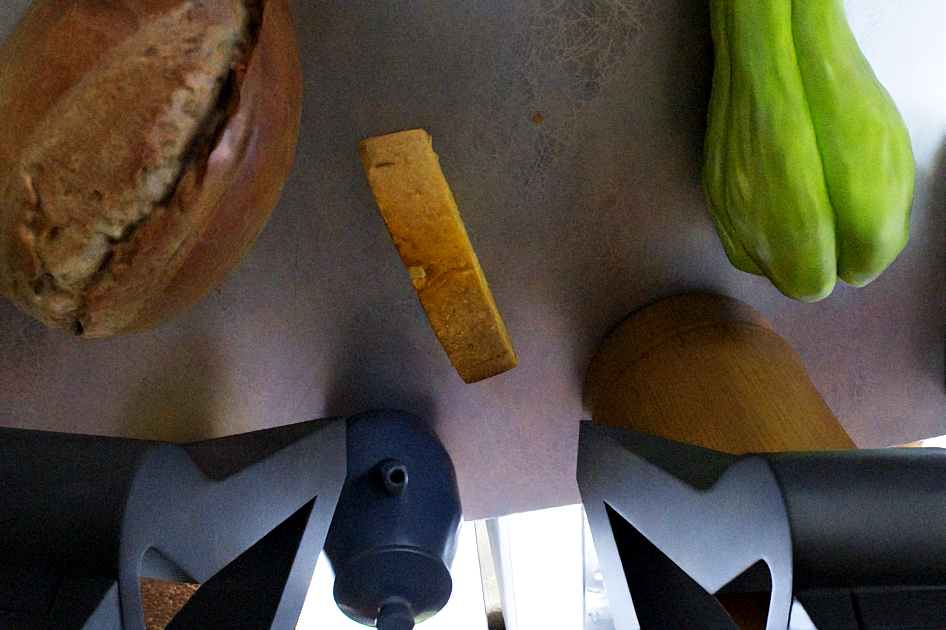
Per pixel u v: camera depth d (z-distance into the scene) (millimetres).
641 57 317
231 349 362
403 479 313
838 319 395
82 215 237
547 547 683
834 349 404
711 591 84
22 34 231
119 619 67
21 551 67
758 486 74
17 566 67
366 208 336
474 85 315
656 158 340
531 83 318
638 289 372
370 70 307
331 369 374
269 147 255
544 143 331
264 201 267
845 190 289
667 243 361
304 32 297
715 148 307
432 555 327
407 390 385
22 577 66
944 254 383
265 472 103
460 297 331
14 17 279
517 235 351
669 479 98
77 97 225
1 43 283
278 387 375
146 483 72
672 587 113
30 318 342
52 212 236
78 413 370
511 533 669
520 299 367
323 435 129
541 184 340
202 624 107
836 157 286
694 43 316
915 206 367
